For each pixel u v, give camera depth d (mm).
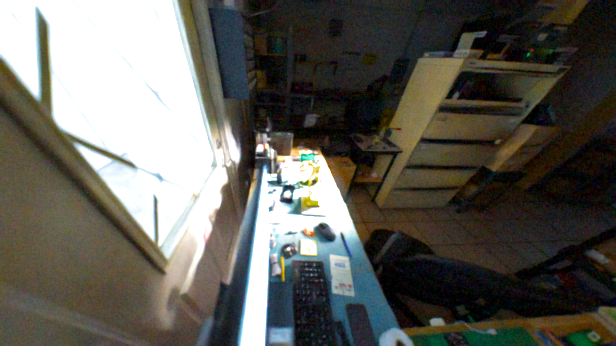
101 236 344
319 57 3569
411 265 737
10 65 219
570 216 2147
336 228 855
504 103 1393
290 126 1612
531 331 570
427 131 1459
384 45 3518
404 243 671
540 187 2460
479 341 539
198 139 766
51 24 267
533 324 586
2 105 220
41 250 257
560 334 567
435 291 779
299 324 520
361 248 767
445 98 1415
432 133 1475
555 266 1576
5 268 223
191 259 707
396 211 2053
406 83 4001
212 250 936
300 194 1053
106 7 353
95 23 332
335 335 512
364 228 1817
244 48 858
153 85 488
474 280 554
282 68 3645
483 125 1461
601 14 1972
